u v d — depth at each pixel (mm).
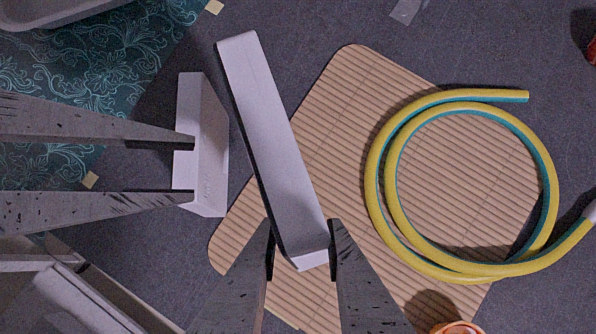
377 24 440
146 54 440
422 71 428
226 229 399
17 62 444
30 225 180
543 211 387
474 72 426
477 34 434
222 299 132
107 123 197
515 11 438
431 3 443
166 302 390
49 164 418
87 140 199
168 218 406
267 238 171
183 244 401
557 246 372
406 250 378
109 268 398
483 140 408
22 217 180
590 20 434
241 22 446
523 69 425
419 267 375
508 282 384
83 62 442
